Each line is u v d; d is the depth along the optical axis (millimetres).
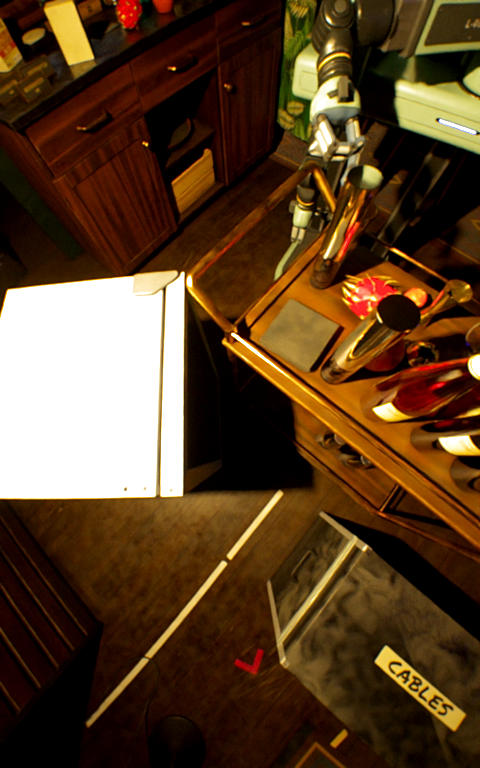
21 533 1158
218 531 1174
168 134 1341
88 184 1033
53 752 950
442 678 618
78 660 1054
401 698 613
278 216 1682
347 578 706
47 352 530
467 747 564
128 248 1399
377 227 1607
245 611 1075
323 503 1178
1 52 783
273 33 1170
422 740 580
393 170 1741
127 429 472
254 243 1629
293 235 779
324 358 545
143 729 967
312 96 639
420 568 1074
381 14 366
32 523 1233
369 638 660
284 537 1149
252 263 1586
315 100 414
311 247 629
